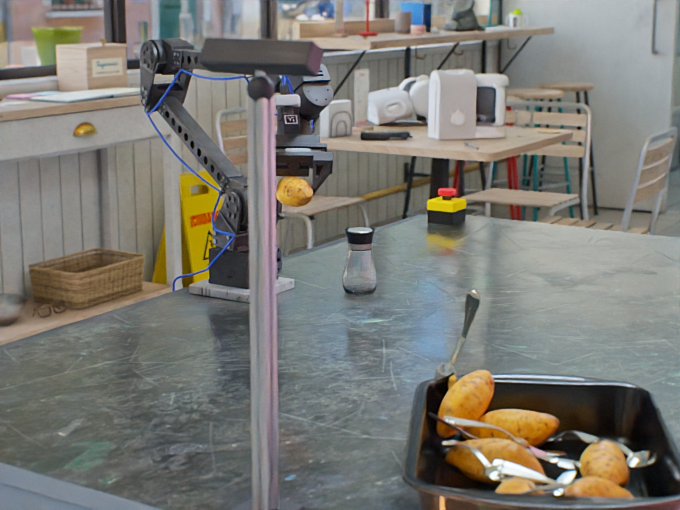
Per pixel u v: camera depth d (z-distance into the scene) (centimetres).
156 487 138.7
